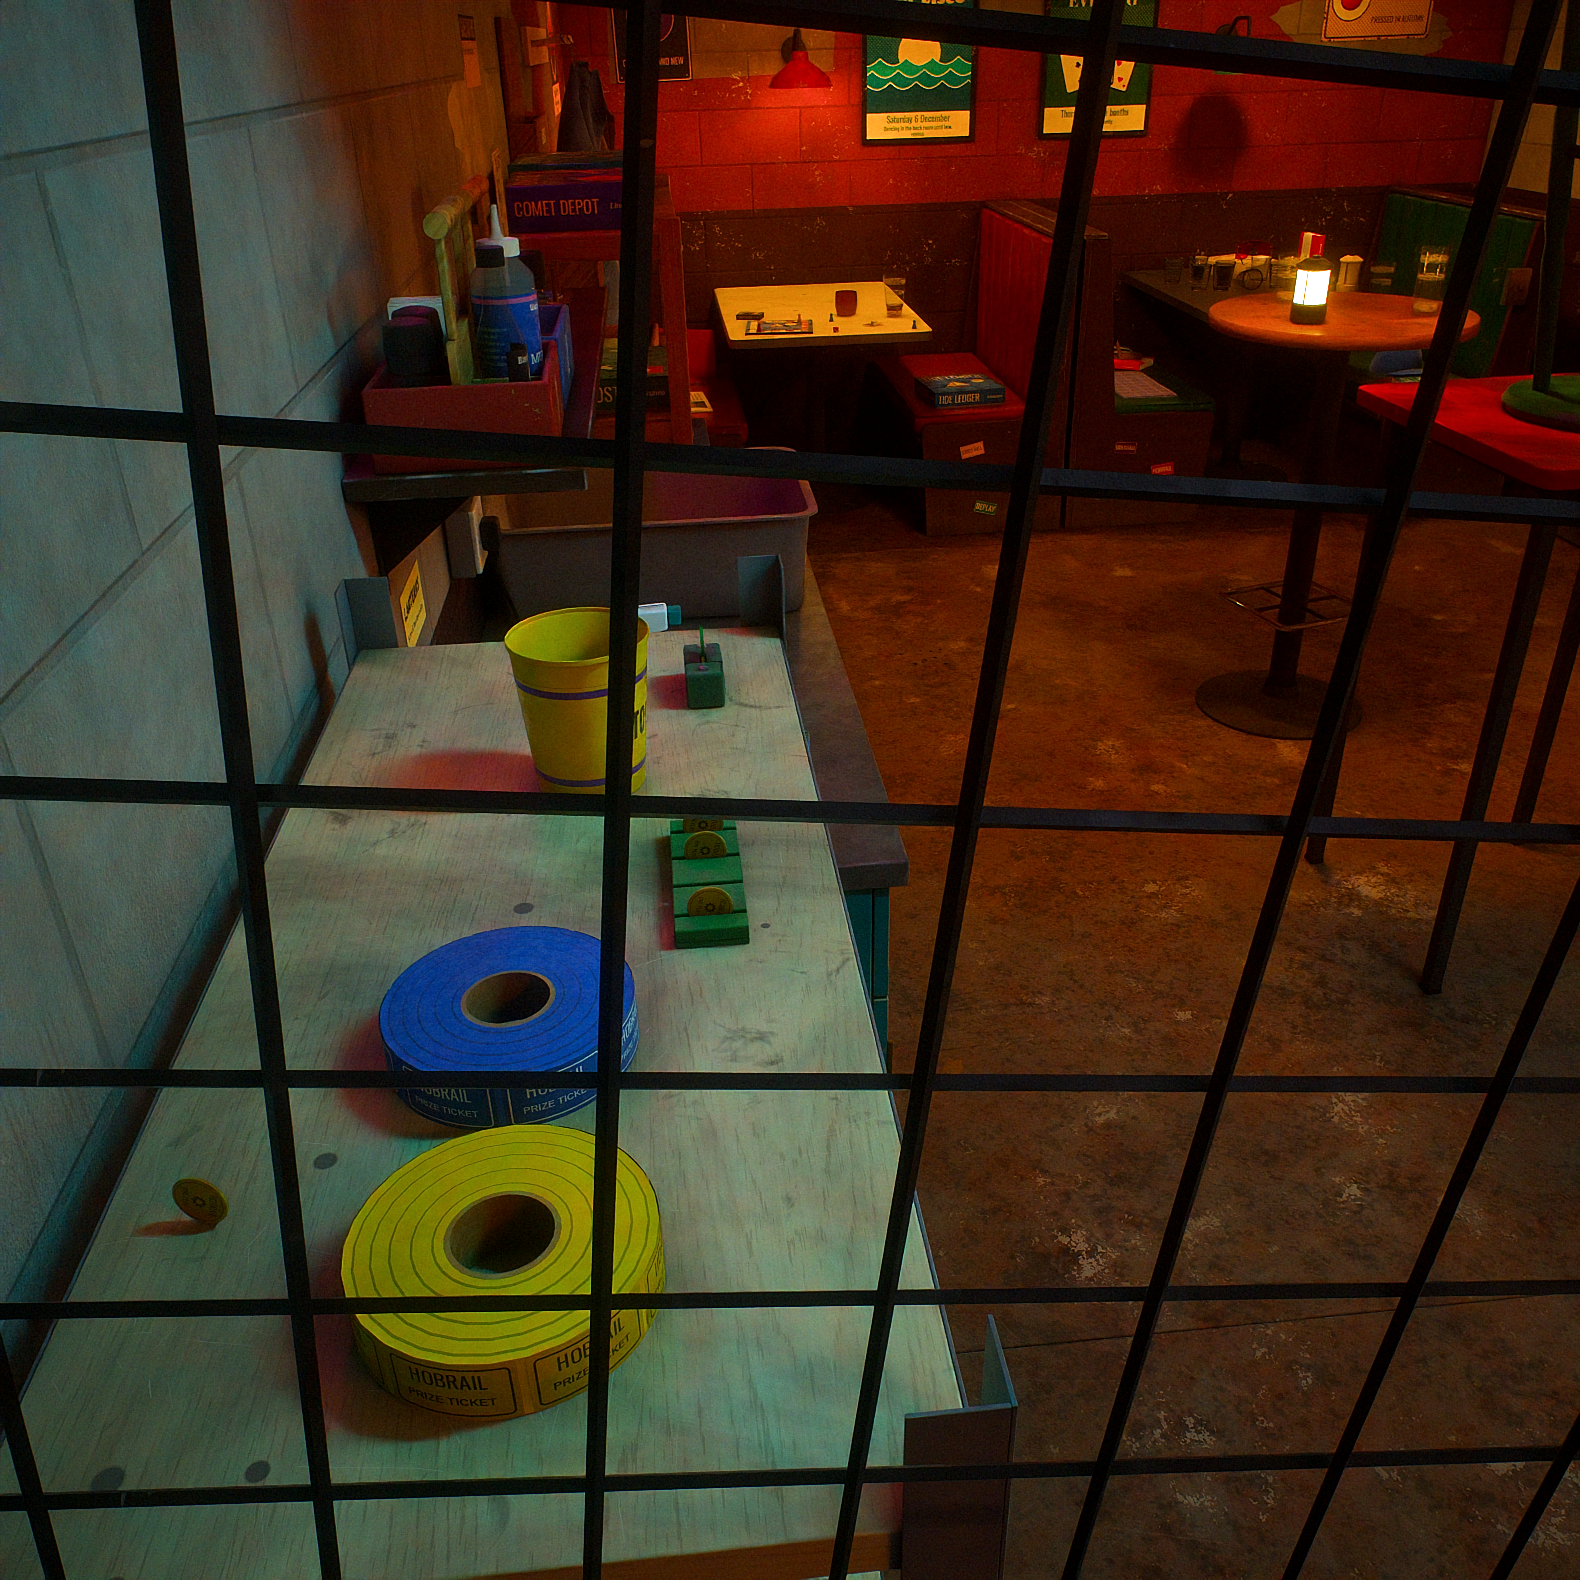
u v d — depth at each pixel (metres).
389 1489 0.259
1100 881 3.066
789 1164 0.595
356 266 1.364
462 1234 0.538
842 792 1.591
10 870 0.590
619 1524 0.452
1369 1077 0.233
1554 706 2.986
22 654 0.614
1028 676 4.049
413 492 1.244
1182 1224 0.239
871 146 5.598
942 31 0.151
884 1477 0.271
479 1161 0.561
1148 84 5.573
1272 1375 1.934
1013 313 5.295
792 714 0.990
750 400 6.042
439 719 0.998
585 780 0.867
